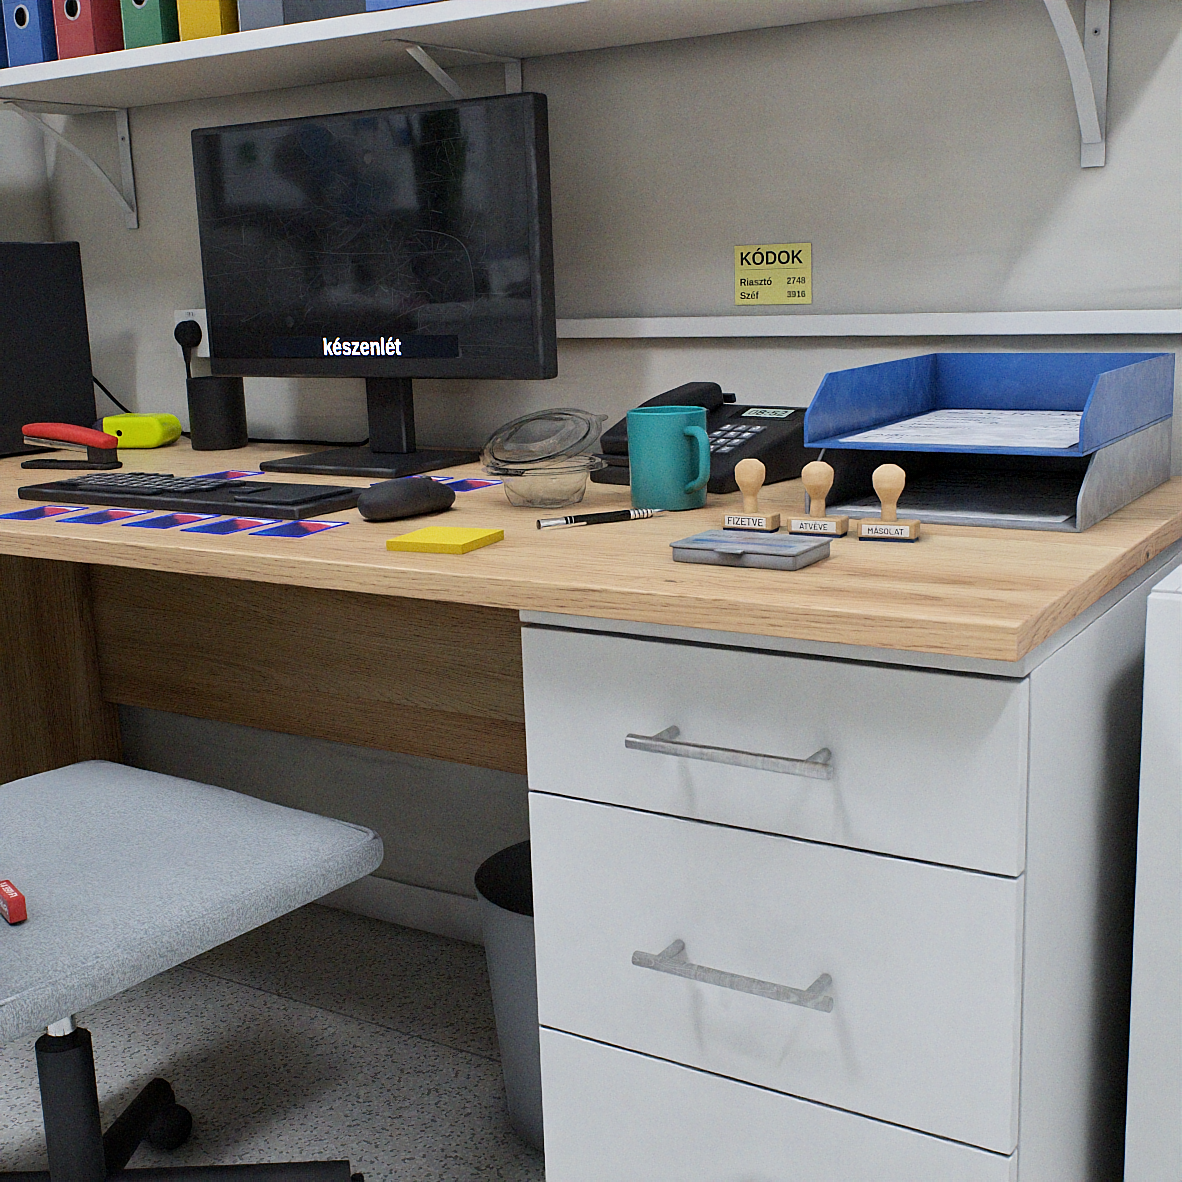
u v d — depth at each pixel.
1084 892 1.235
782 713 1.146
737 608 1.092
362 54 1.852
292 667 2.287
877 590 1.104
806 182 1.770
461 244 1.785
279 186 1.917
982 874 1.086
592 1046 1.308
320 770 2.380
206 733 2.505
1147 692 1.167
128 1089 1.892
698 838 1.208
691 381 1.900
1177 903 1.185
